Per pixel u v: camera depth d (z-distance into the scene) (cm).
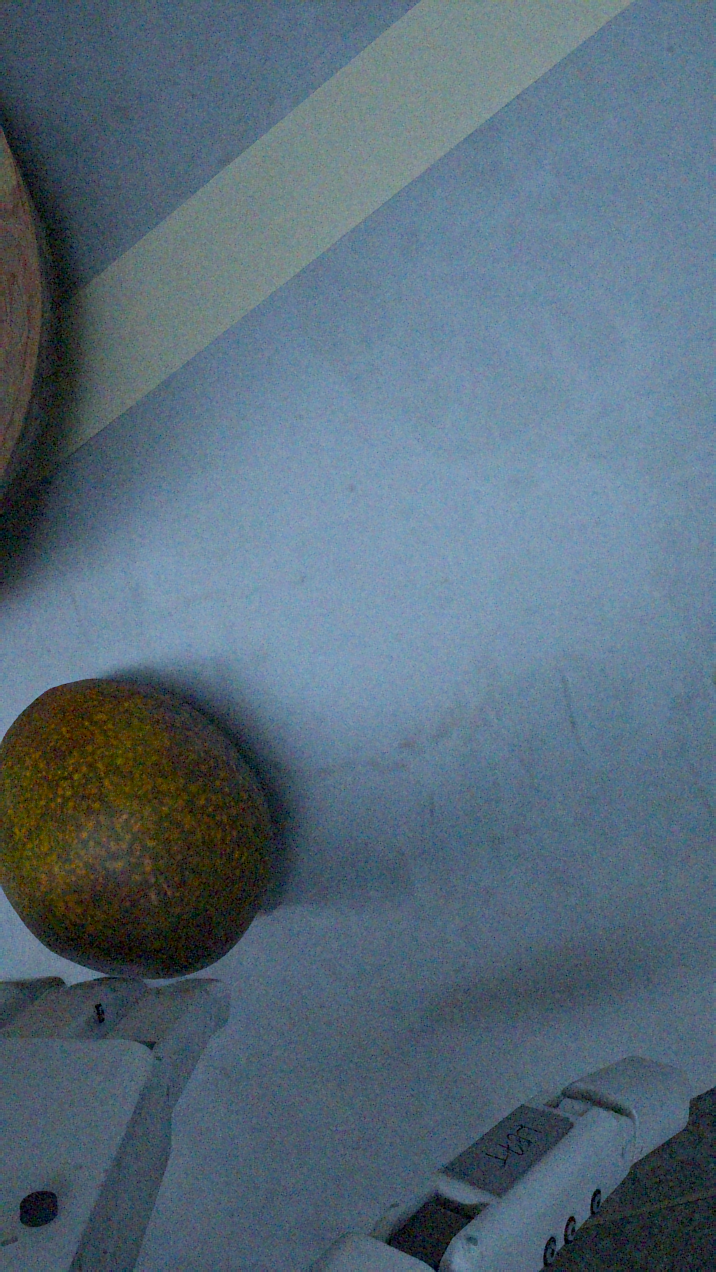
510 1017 30.6
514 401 29.0
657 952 29.6
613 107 27.8
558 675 29.4
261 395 30.5
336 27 29.1
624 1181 103.3
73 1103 14.2
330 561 30.5
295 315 30.0
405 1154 31.6
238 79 29.8
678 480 28.3
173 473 31.2
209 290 30.5
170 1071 17.3
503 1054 30.7
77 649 32.4
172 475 31.2
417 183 29.0
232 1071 32.6
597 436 28.6
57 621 32.4
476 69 28.4
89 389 31.5
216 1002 22.7
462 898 30.6
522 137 28.4
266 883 27.7
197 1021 19.9
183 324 30.7
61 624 32.4
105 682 28.7
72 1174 12.6
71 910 24.7
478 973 30.7
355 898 31.2
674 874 29.3
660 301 28.0
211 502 31.1
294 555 30.7
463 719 30.1
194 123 30.2
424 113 28.8
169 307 30.8
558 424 28.8
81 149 30.9
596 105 27.9
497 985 30.6
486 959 30.6
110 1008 21.0
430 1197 13.6
